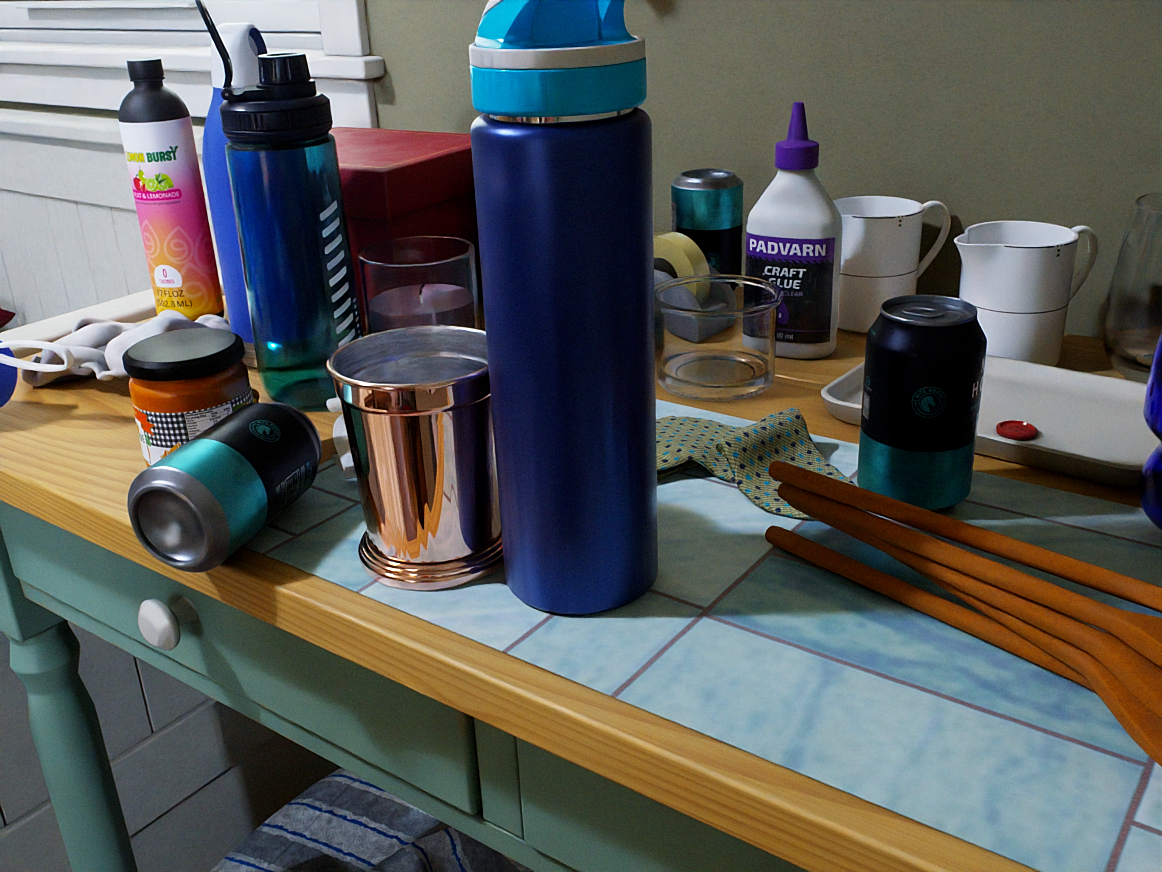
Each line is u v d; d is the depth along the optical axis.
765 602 0.506
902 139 0.858
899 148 0.862
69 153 1.399
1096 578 0.446
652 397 0.483
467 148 0.895
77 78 1.454
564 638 0.486
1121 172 0.776
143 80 0.845
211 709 1.155
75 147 1.387
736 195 0.884
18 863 1.008
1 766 0.981
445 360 0.560
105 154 1.353
